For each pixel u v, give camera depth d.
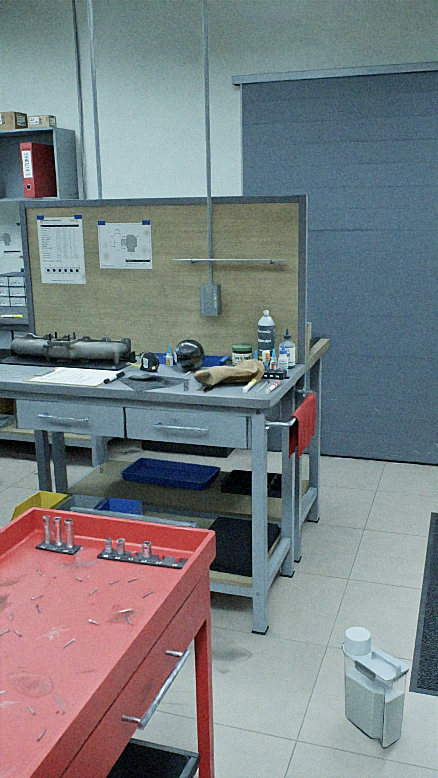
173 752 1.642
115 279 3.054
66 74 4.454
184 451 4.560
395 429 4.277
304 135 4.032
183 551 1.559
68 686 1.130
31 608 1.352
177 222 2.906
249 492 3.389
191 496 3.393
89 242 3.051
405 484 4.003
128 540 1.599
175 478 3.607
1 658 1.203
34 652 1.218
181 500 3.350
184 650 1.301
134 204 2.939
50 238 3.104
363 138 3.938
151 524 1.571
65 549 1.568
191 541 1.548
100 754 1.069
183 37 4.174
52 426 2.719
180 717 2.226
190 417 2.526
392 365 4.190
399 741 2.106
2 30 4.516
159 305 3.019
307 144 4.039
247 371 2.573
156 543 1.578
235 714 2.235
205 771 1.652
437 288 4.007
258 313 2.892
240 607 2.827
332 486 4.001
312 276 4.212
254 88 4.056
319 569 3.105
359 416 4.327
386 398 4.249
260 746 2.100
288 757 2.055
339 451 4.421
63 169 4.428
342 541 3.354
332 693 2.321
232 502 3.317
